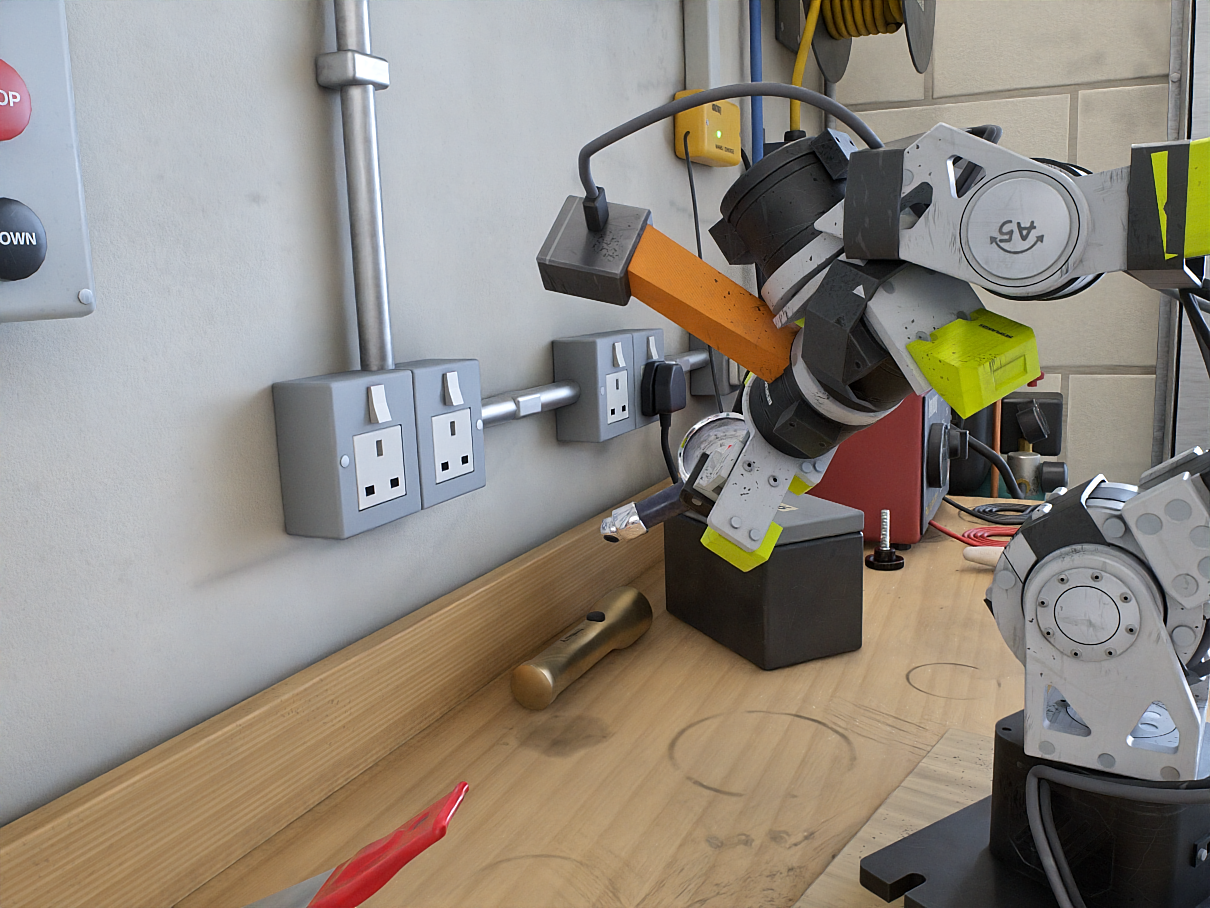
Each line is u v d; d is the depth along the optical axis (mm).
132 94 445
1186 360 1434
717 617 737
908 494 945
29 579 409
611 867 464
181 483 480
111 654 447
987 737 547
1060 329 1598
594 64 866
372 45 595
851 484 968
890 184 381
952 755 528
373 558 617
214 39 486
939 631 749
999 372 380
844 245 398
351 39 547
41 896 383
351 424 530
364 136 557
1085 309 1577
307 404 522
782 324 446
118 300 443
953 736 550
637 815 509
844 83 1678
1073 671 374
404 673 596
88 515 434
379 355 578
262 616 533
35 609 412
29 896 378
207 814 460
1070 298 1584
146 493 462
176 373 475
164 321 467
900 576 888
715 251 1172
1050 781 390
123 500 450
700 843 481
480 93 705
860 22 1331
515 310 761
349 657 555
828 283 408
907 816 471
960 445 1072
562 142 819
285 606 548
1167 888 364
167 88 462
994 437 1256
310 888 346
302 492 534
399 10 617
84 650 434
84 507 432
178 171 470
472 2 690
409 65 629
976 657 696
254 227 516
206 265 488
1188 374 1436
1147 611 356
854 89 1672
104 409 439
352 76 541
